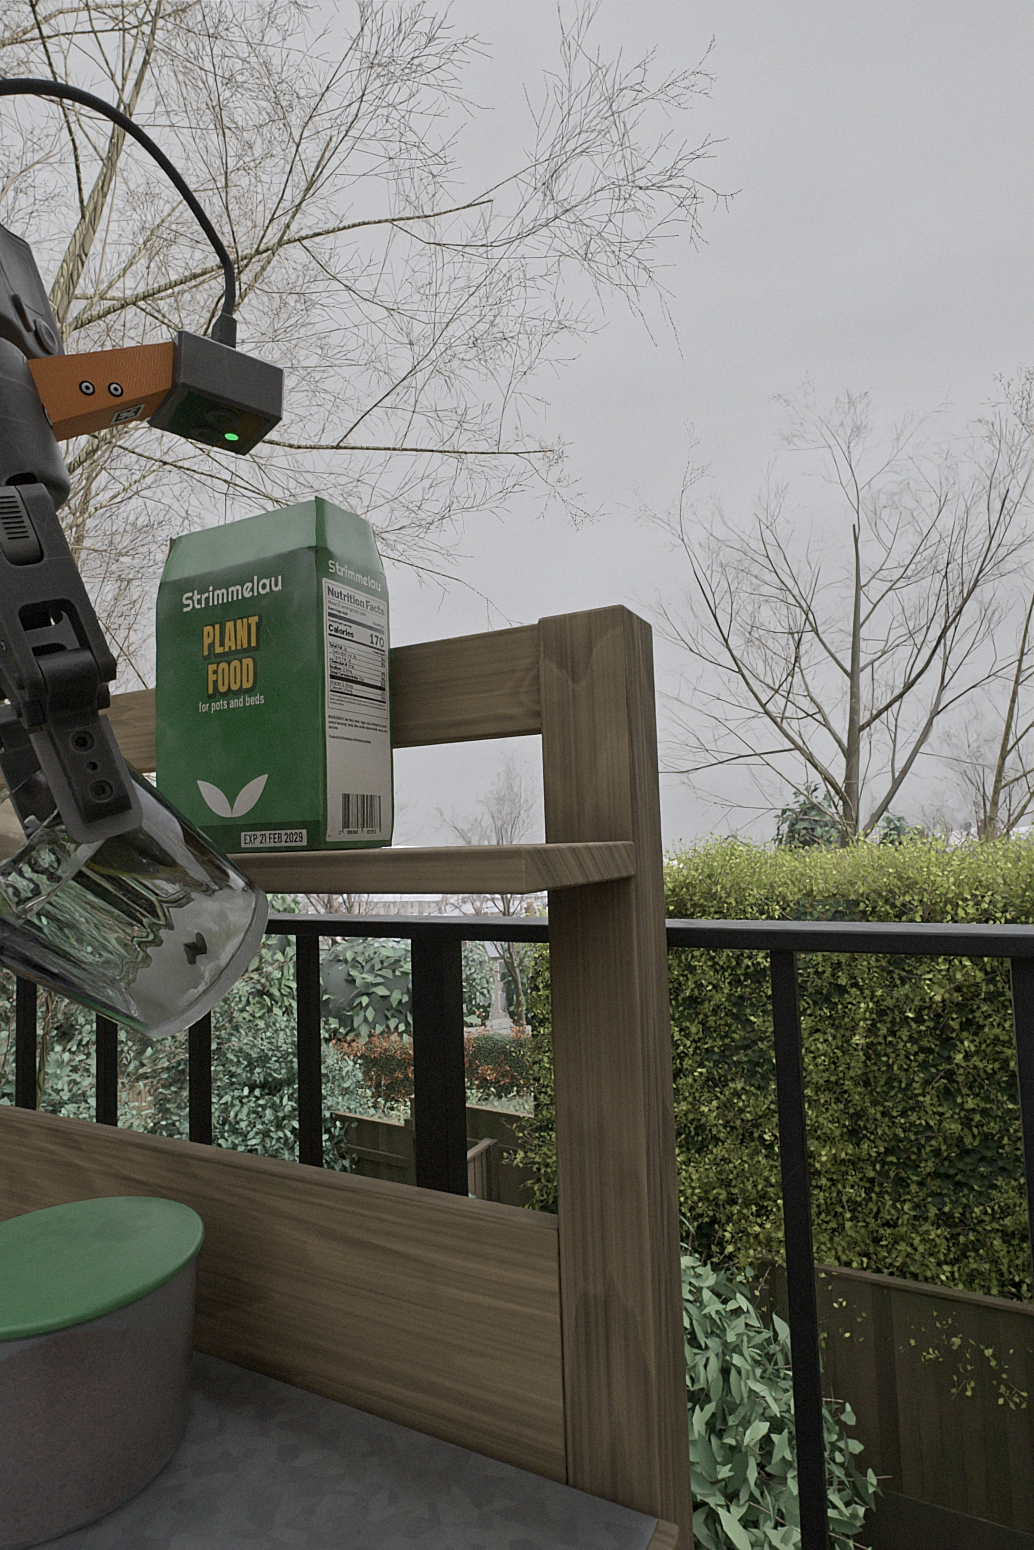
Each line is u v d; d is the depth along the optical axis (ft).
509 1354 1.407
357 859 1.114
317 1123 1.997
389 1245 1.531
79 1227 1.555
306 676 1.377
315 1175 1.642
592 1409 1.334
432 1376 1.475
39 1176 2.015
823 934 1.412
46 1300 1.304
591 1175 1.353
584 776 1.390
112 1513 1.303
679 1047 16.205
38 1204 2.012
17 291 0.957
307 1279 1.617
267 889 1.187
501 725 1.507
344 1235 1.580
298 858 1.162
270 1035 29.473
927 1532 13.683
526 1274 1.399
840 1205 15.461
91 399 0.966
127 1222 1.570
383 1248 1.537
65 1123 2.010
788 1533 10.602
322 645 1.379
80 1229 1.547
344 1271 1.576
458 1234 1.464
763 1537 10.622
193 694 1.501
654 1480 1.282
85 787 0.822
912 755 75.419
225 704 1.460
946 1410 13.653
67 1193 1.964
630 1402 1.305
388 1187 1.573
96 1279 1.363
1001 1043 14.524
